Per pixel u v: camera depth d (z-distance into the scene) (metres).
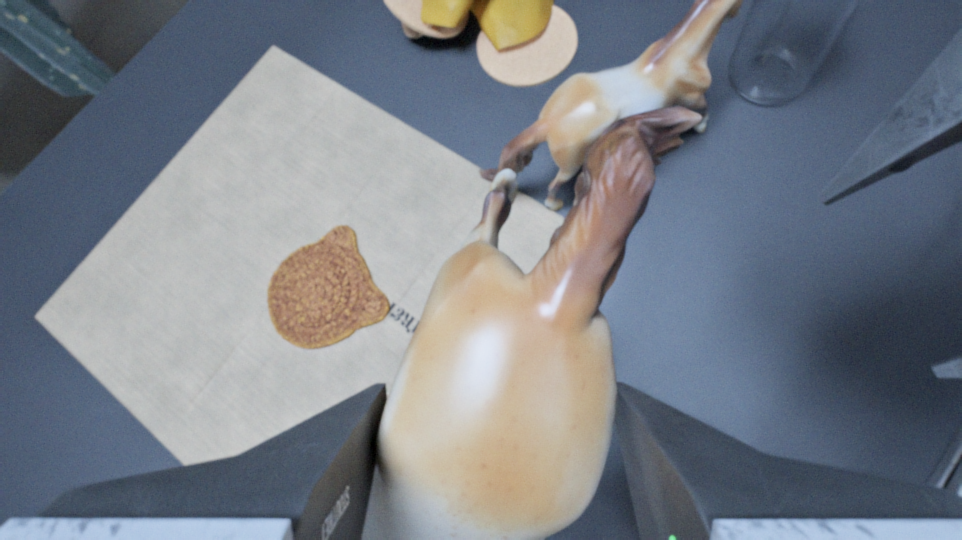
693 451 0.094
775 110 0.504
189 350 0.517
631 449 0.116
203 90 0.615
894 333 0.432
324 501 0.087
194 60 0.630
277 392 0.492
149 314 0.535
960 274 0.438
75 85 0.841
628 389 0.128
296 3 0.633
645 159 0.134
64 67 0.765
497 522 0.112
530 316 0.112
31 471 0.510
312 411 0.481
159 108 0.617
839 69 0.506
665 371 0.450
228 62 0.622
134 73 0.639
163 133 0.605
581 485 0.115
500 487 0.109
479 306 0.114
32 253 0.584
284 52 0.608
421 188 0.531
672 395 0.444
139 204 0.577
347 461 0.100
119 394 0.515
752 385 0.437
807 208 0.472
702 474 0.085
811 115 0.497
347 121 0.568
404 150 0.547
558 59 0.551
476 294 0.116
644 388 0.449
